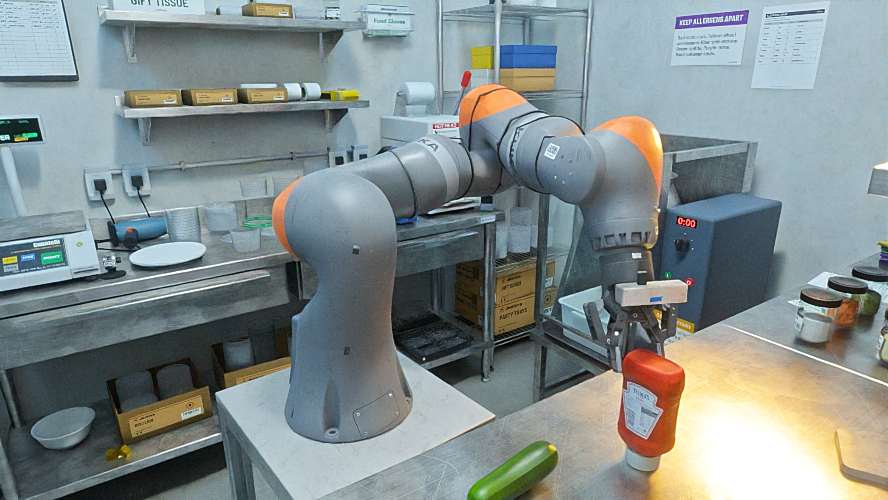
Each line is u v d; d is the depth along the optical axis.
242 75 2.229
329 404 0.954
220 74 2.183
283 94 2.136
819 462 0.808
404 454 0.917
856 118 1.821
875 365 1.070
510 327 2.886
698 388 0.998
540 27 2.895
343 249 0.853
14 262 1.579
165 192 2.181
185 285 1.767
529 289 2.908
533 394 2.438
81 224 1.711
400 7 2.456
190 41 2.096
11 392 1.987
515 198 3.236
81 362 2.168
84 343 1.647
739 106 2.125
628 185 0.773
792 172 2.013
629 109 2.537
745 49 2.069
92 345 1.660
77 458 1.865
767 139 2.063
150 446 1.922
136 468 1.853
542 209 2.144
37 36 1.823
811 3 1.865
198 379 2.171
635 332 1.878
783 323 1.250
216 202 2.299
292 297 2.602
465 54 2.792
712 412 0.928
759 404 0.949
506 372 2.800
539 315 2.247
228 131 2.254
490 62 2.608
